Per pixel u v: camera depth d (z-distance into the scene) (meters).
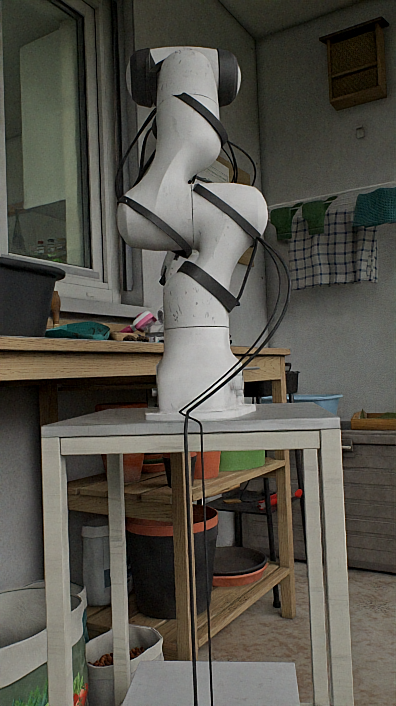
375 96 2.687
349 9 2.798
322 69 2.864
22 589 1.199
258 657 1.611
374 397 2.714
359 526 2.256
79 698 1.064
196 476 1.578
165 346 0.962
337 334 2.809
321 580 1.113
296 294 2.920
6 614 1.183
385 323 2.692
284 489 1.863
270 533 1.963
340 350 2.800
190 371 0.876
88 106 2.076
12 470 1.543
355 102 2.739
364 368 2.739
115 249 2.123
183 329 0.942
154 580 1.490
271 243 2.994
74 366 1.070
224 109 2.708
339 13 2.824
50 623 0.810
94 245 2.063
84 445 0.815
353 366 2.766
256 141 2.997
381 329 2.701
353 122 2.781
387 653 1.605
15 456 1.554
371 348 2.724
